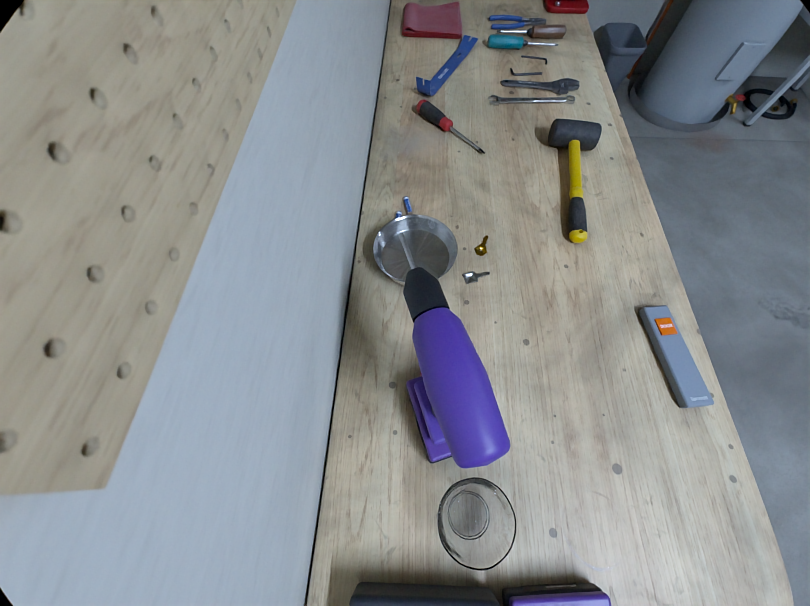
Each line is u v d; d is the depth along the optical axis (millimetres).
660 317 565
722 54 1819
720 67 1865
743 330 1552
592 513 456
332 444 492
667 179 1972
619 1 2075
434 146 771
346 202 569
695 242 1771
